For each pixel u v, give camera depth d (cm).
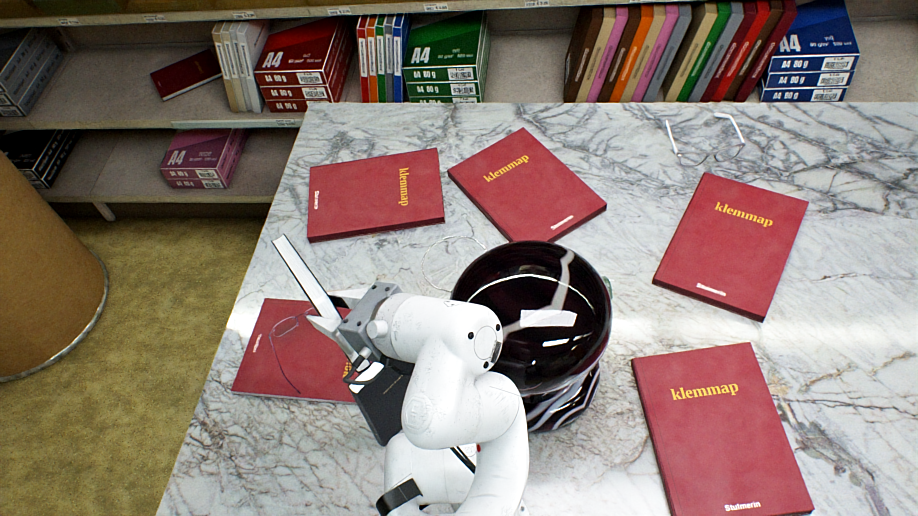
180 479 130.7
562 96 215.7
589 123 170.1
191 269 262.8
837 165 153.9
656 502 118.2
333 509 124.1
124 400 234.3
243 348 145.4
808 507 112.9
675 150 156.4
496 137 171.1
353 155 173.5
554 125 171.1
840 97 199.5
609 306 113.2
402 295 82.5
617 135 166.7
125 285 262.2
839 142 157.4
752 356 128.6
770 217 145.5
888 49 210.3
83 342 249.7
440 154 170.1
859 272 138.3
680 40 190.2
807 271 139.8
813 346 130.7
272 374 139.7
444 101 215.9
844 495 115.4
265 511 125.4
